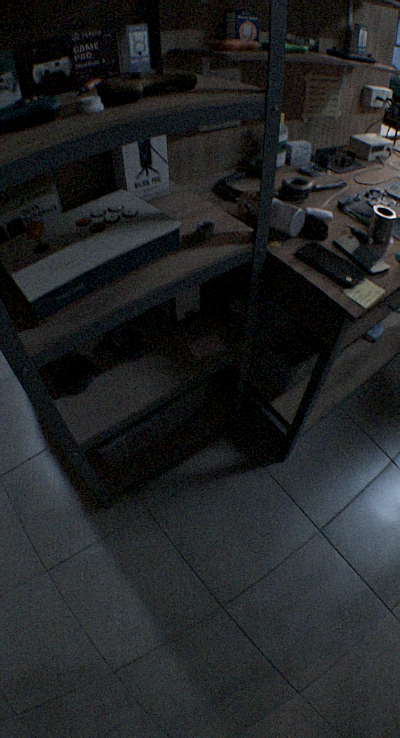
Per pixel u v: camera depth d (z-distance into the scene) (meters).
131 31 0.522
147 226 0.666
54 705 0.842
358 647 0.928
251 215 0.847
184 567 1.131
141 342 0.978
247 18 0.616
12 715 0.800
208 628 1.013
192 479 1.303
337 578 1.076
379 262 0.779
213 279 1.407
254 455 1.346
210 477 1.305
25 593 1.070
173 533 1.197
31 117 0.408
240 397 1.240
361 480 1.266
